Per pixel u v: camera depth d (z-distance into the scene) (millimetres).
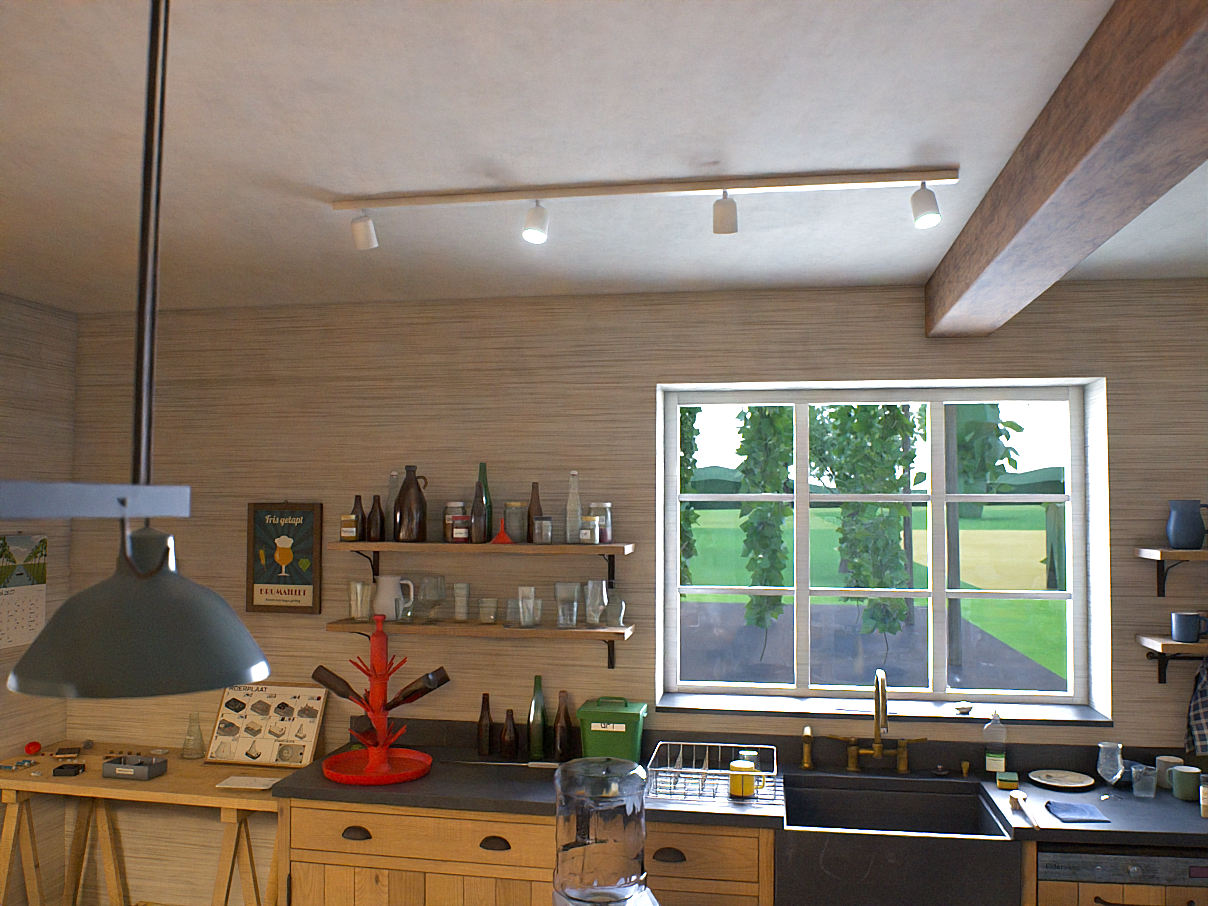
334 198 2598
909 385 3726
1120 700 3381
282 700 3811
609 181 2458
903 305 3581
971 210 2669
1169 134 1573
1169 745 3344
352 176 2422
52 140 2161
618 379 3752
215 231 2911
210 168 2358
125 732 4039
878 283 3567
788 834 2949
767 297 3669
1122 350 3440
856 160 2292
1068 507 3714
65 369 4105
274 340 4011
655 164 2332
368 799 3178
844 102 1959
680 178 2432
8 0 1544
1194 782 3045
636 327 3750
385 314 3931
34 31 1651
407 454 3884
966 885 2852
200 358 4066
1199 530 3221
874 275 3443
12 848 3518
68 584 4116
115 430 4119
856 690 3789
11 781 3465
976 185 2459
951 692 3728
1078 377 3461
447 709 3802
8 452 3787
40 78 1839
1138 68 1433
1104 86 1585
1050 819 2890
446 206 2590
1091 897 2815
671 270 3394
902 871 2886
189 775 3577
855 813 3355
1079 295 3475
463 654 3802
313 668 3907
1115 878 2808
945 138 2145
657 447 3739
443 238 2994
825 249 3099
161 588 1160
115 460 4112
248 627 3966
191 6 1576
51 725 4001
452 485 3845
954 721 3446
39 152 2235
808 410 3879
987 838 2854
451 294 3798
